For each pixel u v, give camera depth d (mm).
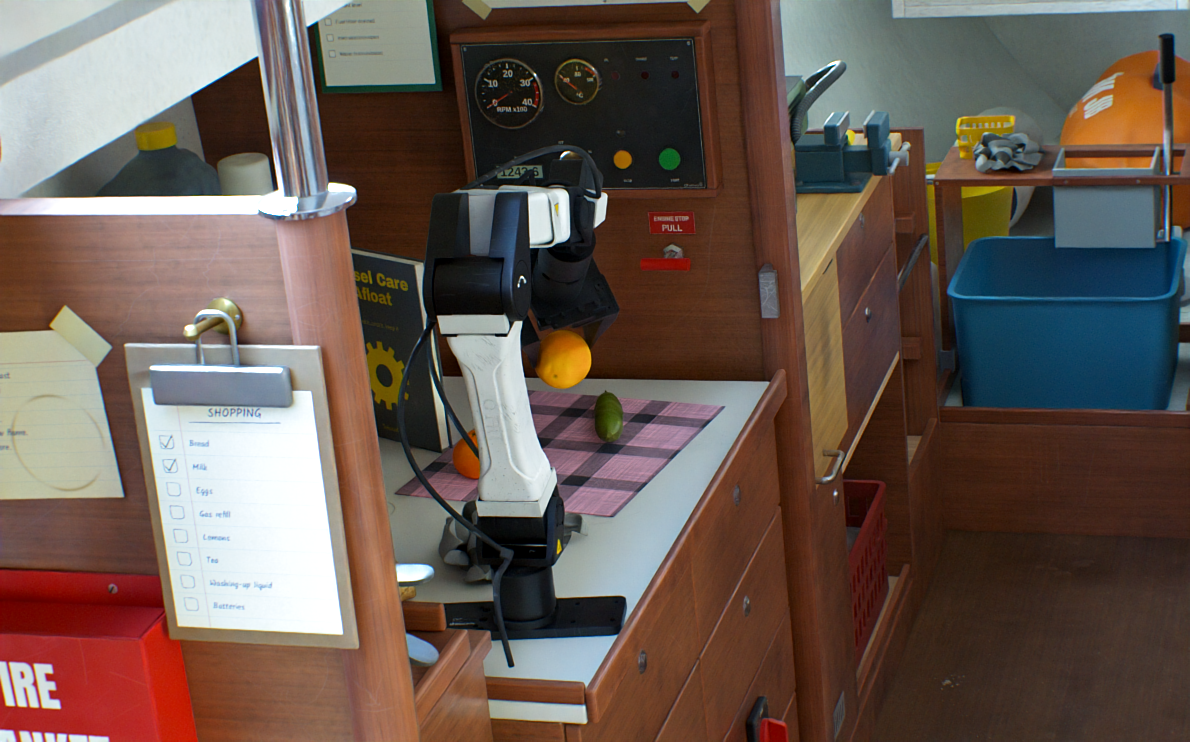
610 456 2859
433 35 3013
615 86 2946
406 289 2859
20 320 1401
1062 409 4429
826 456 3463
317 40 3061
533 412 3014
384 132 3101
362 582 1396
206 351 1357
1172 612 4185
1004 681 4017
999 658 4092
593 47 2935
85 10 1505
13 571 1466
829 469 3560
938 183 4514
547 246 2471
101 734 1439
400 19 3017
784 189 2964
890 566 4239
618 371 3130
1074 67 6265
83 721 1439
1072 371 4443
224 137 3170
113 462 1416
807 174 3703
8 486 1445
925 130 5781
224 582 1404
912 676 4064
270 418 1358
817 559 3167
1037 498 4504
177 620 1422
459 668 2196
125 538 1437
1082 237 4488
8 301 1399
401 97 3076
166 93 1610
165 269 1360
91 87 1513
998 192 4993
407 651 1437
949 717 3924
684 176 2963
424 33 3014
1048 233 5464
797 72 5350
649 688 2538
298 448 1359
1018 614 4234
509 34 2959
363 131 3109
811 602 3160
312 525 1373
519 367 2370
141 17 1576
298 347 1340
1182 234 4981
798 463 3091
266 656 1439
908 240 4341
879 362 3913
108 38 1534
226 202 1356
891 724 3922
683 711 2665
